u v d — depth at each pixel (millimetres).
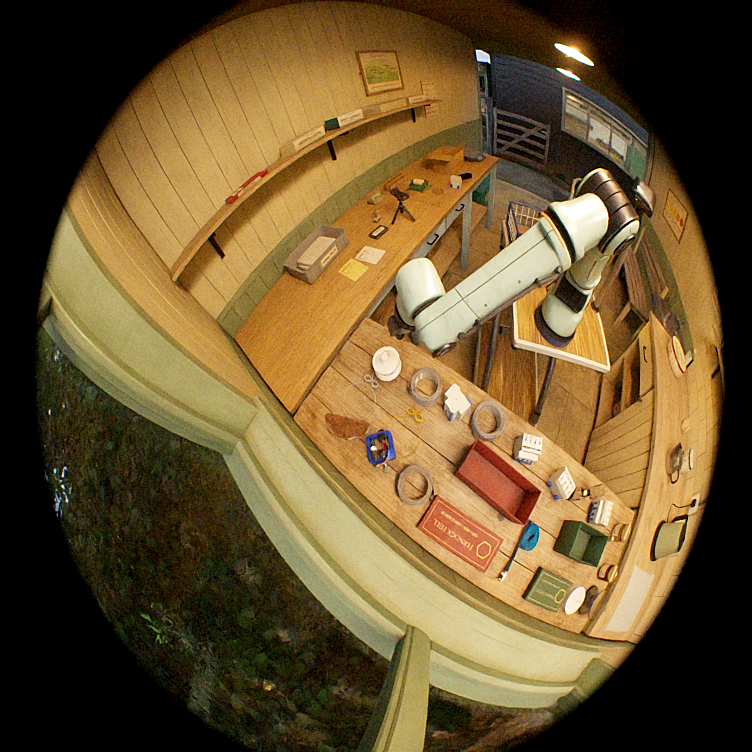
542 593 379
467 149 1575
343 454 759
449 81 1243
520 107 1972
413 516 630
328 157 1071
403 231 1173
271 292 1227
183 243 674
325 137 790
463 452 673
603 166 1459
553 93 1138
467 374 1651
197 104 297
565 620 294
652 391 484
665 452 302
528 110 1903
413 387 751
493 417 691
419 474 679
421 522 591
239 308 1127
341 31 412
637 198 159
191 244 654
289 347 1008
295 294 1154
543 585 391
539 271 220
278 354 1009
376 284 1038
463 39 779
